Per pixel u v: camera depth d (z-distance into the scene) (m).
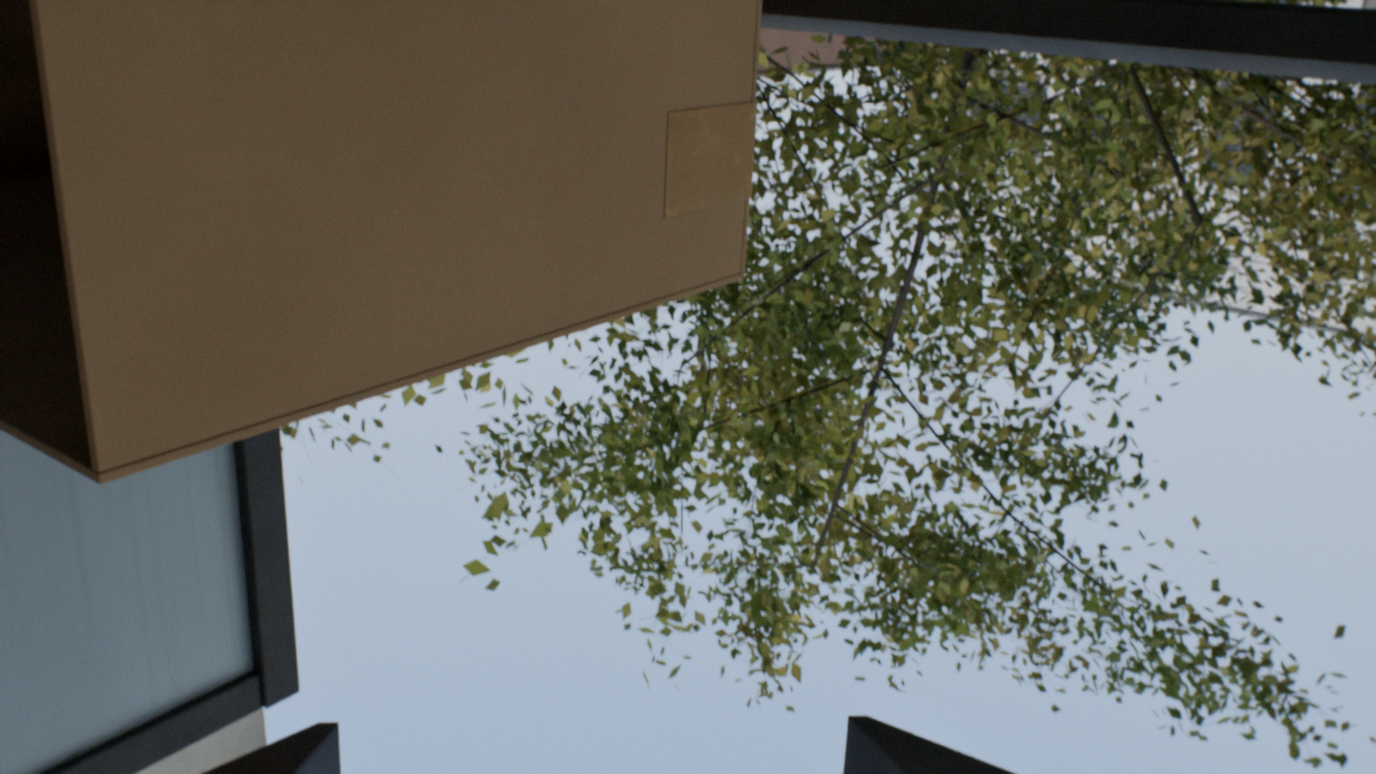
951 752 0.084
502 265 0.475
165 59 0.345
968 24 0.569
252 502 1.097
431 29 0.418
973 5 0.565
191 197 0.362
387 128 0.414
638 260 0.543
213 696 1.122
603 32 0.488
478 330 0.473
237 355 0.388
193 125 0.357
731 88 0.568
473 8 0.431
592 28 0.483
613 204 0.520
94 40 0.328
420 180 0.431
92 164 0.336
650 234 0.546
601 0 0.483
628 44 0.502
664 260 0.559
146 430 0.369
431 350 0.455
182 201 0.360
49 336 0.474
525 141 0.468
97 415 0.355
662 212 0.549
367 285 0.423
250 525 1.103
